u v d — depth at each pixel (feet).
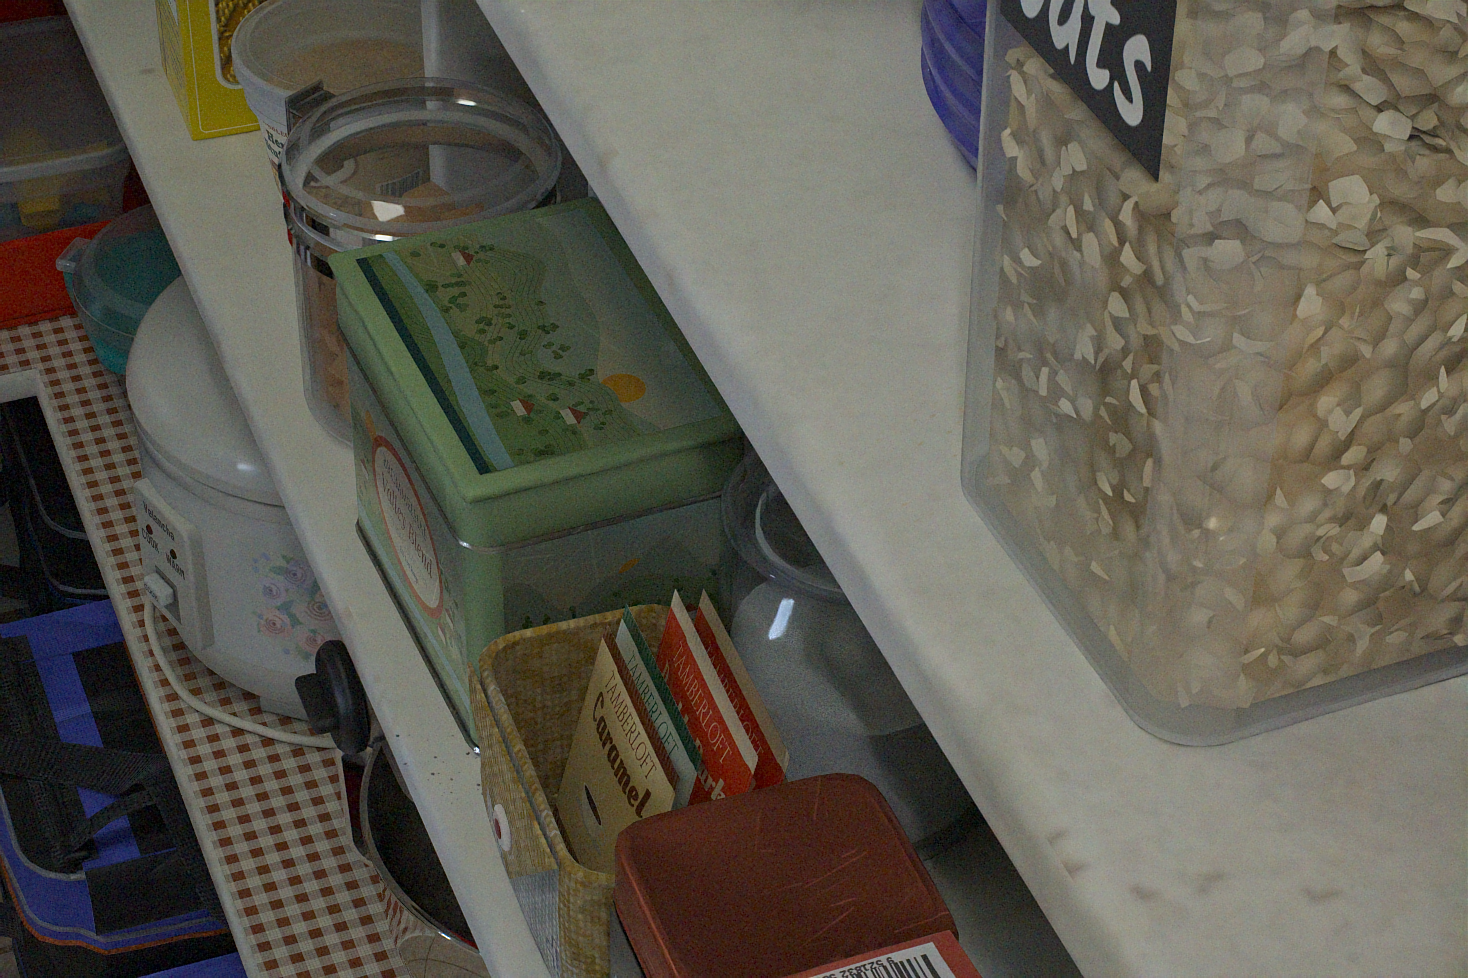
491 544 3.762
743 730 3.525
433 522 3.896
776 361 2.397
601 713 3.704
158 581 5.931
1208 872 2.005
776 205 2.551
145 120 5.043
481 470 3.737
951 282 2.475
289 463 4.404
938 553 2.233
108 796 6.921
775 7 2.778
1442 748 2.090
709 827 3.363
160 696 6.067
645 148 2.611
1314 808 2.048
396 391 3.897
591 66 2.704
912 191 2.568
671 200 2.555
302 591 5.776
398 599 4.170
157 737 7.050
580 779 3.753
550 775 3.905
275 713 6.035
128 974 6.968
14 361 6.847
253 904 5.666
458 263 4.048
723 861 3.326
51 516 7.574
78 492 6.533
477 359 3.898
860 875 3.313
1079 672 2.142
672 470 3.800
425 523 3.935
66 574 7.657
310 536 4.298
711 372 2.462
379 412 4.022
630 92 2.674
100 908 6.779
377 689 4.075
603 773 3.686
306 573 5.749
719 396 3.848
